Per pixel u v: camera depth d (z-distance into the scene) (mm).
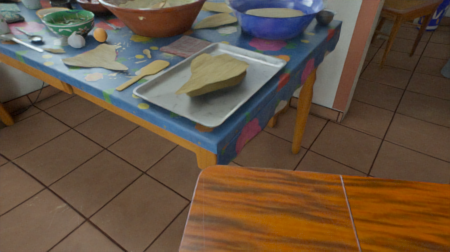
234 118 688
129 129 1834
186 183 1489
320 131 1809
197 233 479
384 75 2341
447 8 2876
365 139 1745
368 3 1419
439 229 488
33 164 1611
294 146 1612
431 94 2117
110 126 1860
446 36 2885
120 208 1379
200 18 1236
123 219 1333
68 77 853
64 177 1533
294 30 1009
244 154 1649
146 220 1327
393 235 477
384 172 1542
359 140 1738
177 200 1409
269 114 835
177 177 1521
